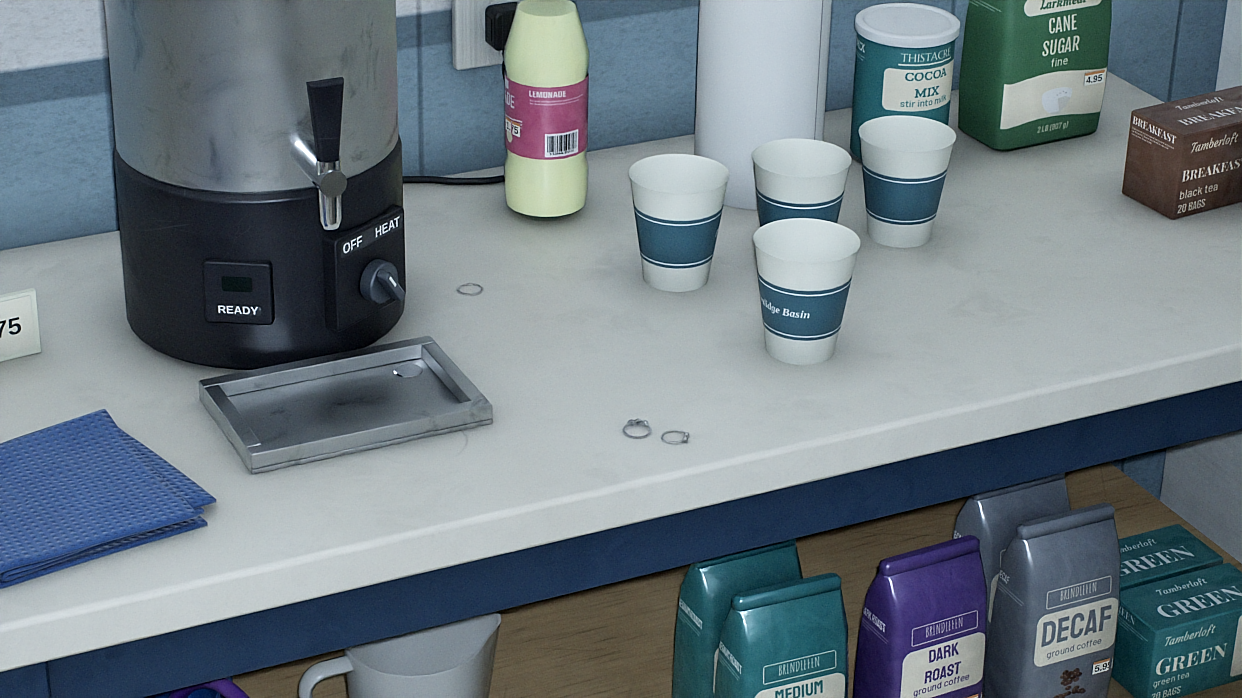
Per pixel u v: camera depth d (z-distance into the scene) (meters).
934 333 1.927
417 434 1.763
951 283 2.008
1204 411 1.977
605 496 1.709
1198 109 2.144
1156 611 2.137
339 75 1.766
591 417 1.798
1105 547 2.056
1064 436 1.921
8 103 1.988
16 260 2.015
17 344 1.858
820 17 2.075
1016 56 2.209
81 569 1.604
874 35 2.160
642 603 2.276
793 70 2.078
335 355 1.842
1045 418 1.861
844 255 1.884
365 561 1.644
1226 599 2.155
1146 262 2.050
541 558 1.746
